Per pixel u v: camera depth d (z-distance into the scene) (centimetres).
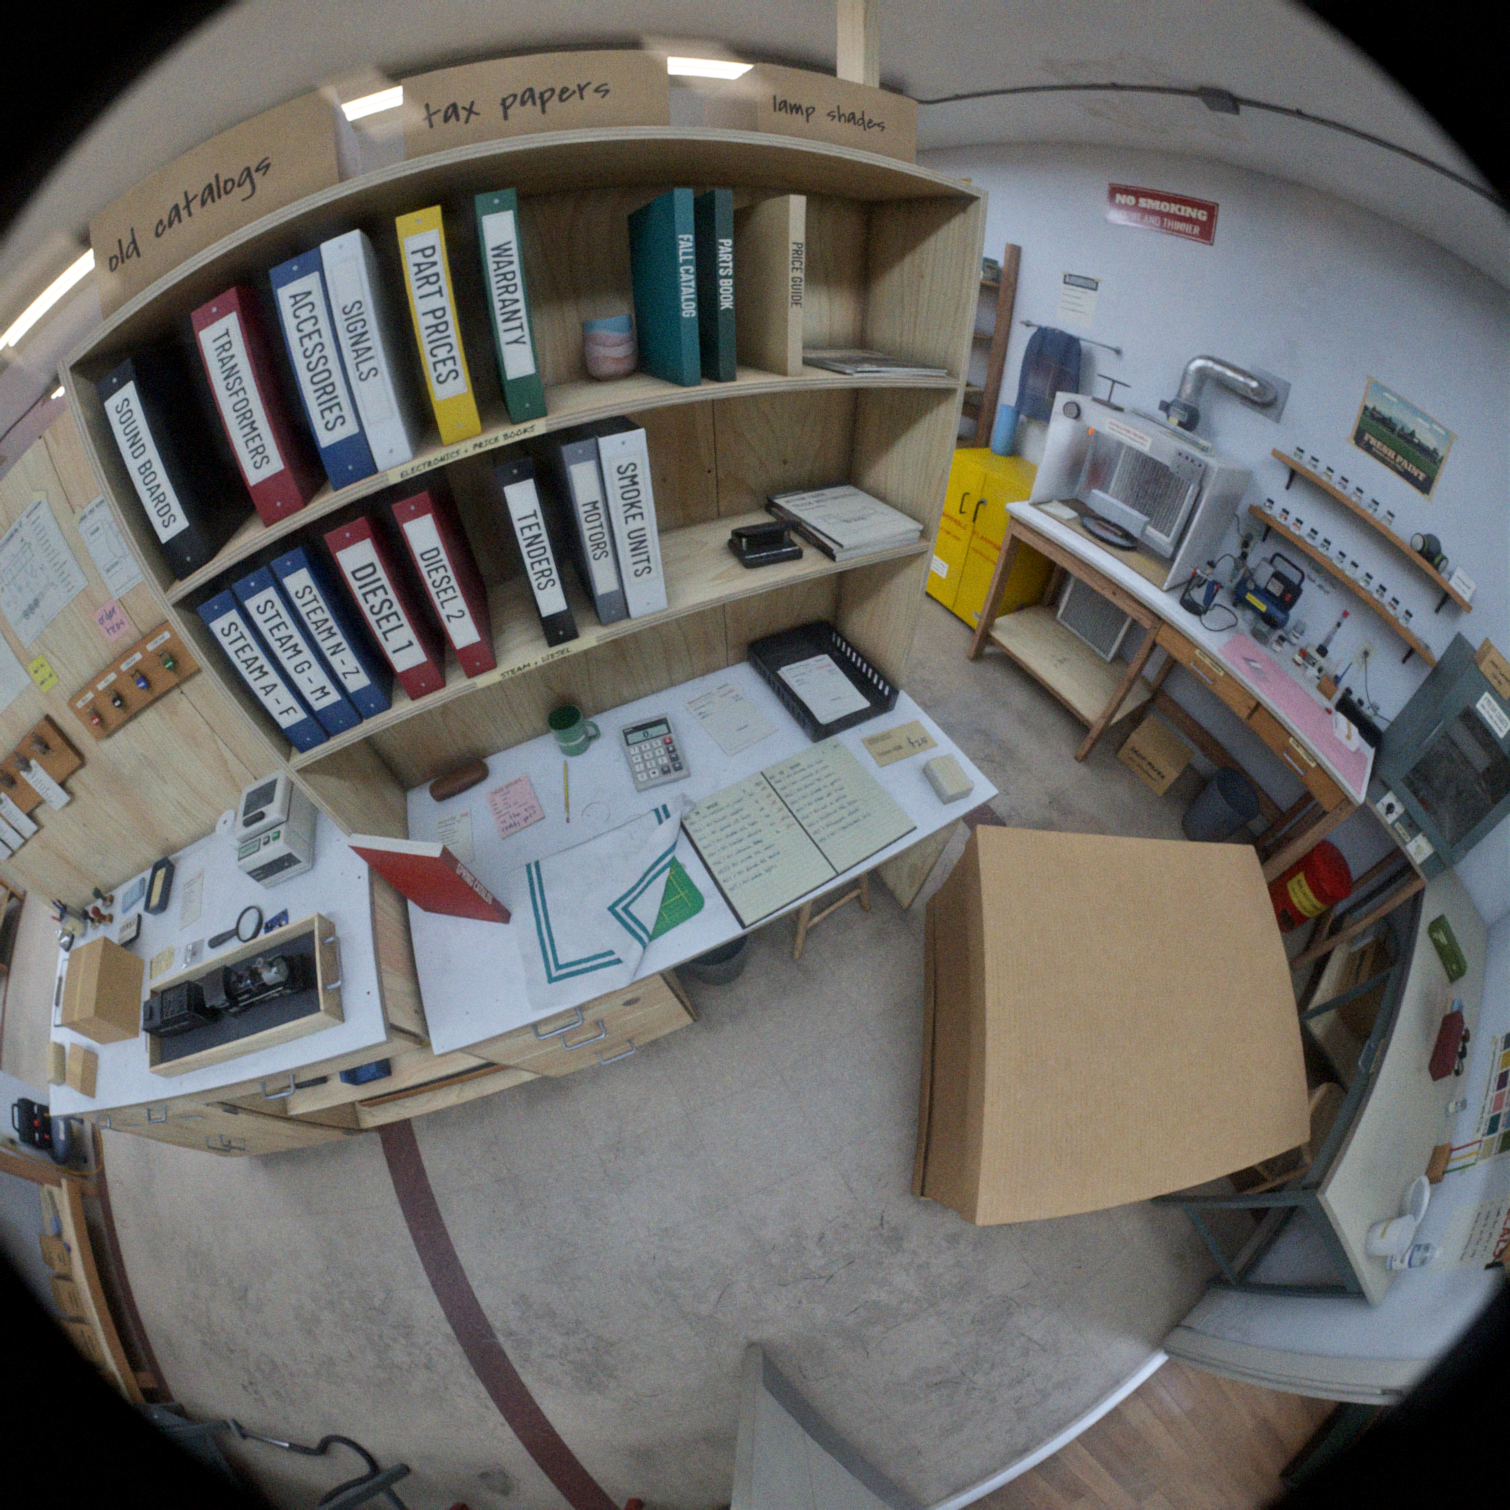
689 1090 129.9
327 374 32.9
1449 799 76.1
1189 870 116.0
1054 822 189.9
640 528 67.8
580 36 43.5
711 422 86.4
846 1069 134.1
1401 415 56.1
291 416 36.4
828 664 134.9
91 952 39.5
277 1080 56.1
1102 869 118.8
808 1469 29.8
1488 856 56.4
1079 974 101.2
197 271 13.7
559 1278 86.4
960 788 104.5
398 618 57.7
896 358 74.2
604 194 46.6
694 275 45.7
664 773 109.4
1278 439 110.7
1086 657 227.8
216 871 72.8
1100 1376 49.4
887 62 67.0
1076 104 61.7
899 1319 79.8
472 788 109.0
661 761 111.3
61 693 36.0
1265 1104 67.8
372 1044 57.6
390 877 75.8
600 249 53.9
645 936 86.1
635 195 48.6
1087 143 89.8
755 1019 145.0
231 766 74.9
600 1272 89.6
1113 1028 91.1
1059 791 199.9
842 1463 36.5
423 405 57.2
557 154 28.4
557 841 100.6
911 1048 137.3
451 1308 71.3
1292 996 84.6
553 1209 101.5
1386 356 49.2
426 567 55.2
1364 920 98.6
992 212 157.0
